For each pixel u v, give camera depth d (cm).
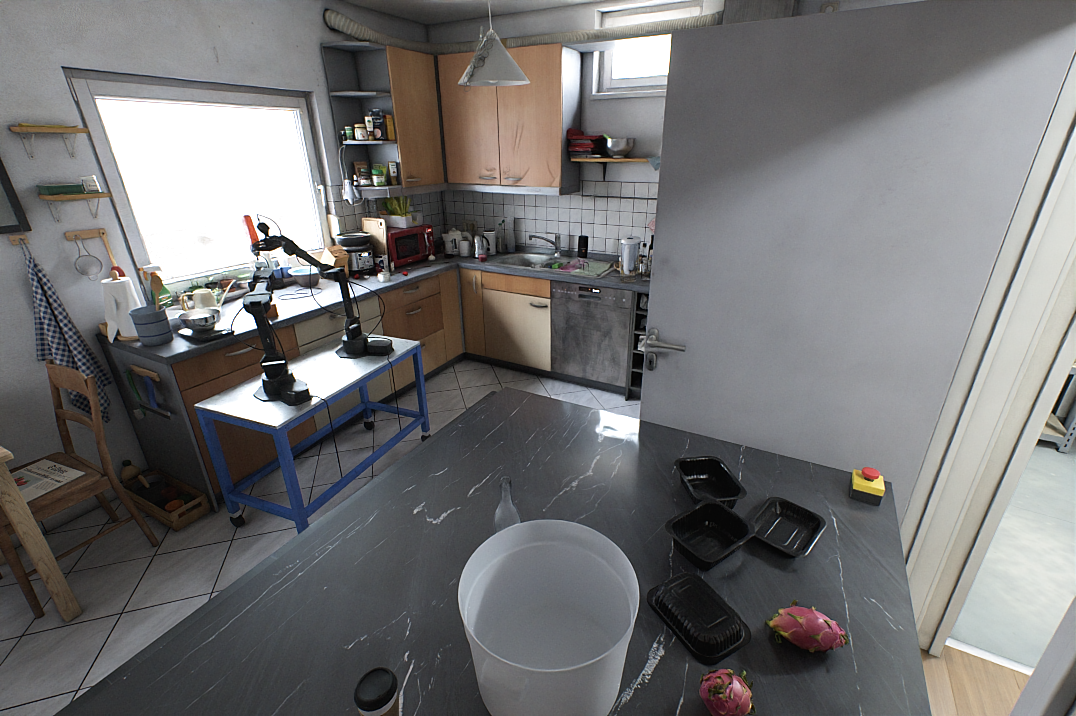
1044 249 123.3
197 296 259.5
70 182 225.9
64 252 228.3
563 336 361.7
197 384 232.2
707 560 109.4
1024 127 114.4
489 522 128.9
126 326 233.8
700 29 136.7
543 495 138.5
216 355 237.2
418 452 158.1
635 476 146.0
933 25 115.5
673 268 163.1
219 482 231.8
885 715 86.3
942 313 133.3
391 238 352.6
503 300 376.1
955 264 128.5
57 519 243.7
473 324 398.9
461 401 356.5
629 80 342.3
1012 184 118.5
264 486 270.8
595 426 171.5
